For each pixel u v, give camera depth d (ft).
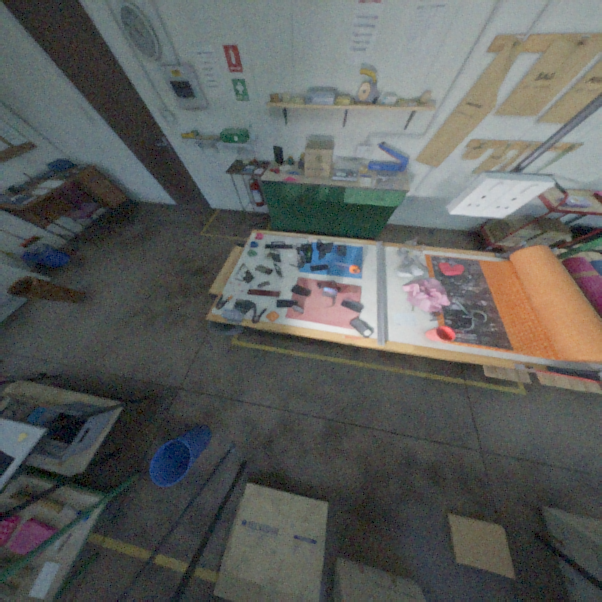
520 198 1.461
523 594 3.361
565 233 6.538
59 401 4.424
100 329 6.322
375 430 4.684
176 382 5.380
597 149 5.061
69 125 6.837
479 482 4.145
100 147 7.520
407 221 8.672
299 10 3.733
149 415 4.958
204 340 6.037
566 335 2.678
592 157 5.247
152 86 5.278
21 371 5.636
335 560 3.610
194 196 9.422
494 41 3.690
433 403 4.969
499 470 4.243
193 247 8.374
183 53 4.579
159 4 3.937
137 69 5.010
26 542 3.253
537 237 6.867
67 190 6.788
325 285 3.721
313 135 5.853
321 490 4.130
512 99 4.382
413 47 3.939
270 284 3.807
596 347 2.428
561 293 2.878
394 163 6.008
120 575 3.568
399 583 3.367
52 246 8.310
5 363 5.775
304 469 4.322
